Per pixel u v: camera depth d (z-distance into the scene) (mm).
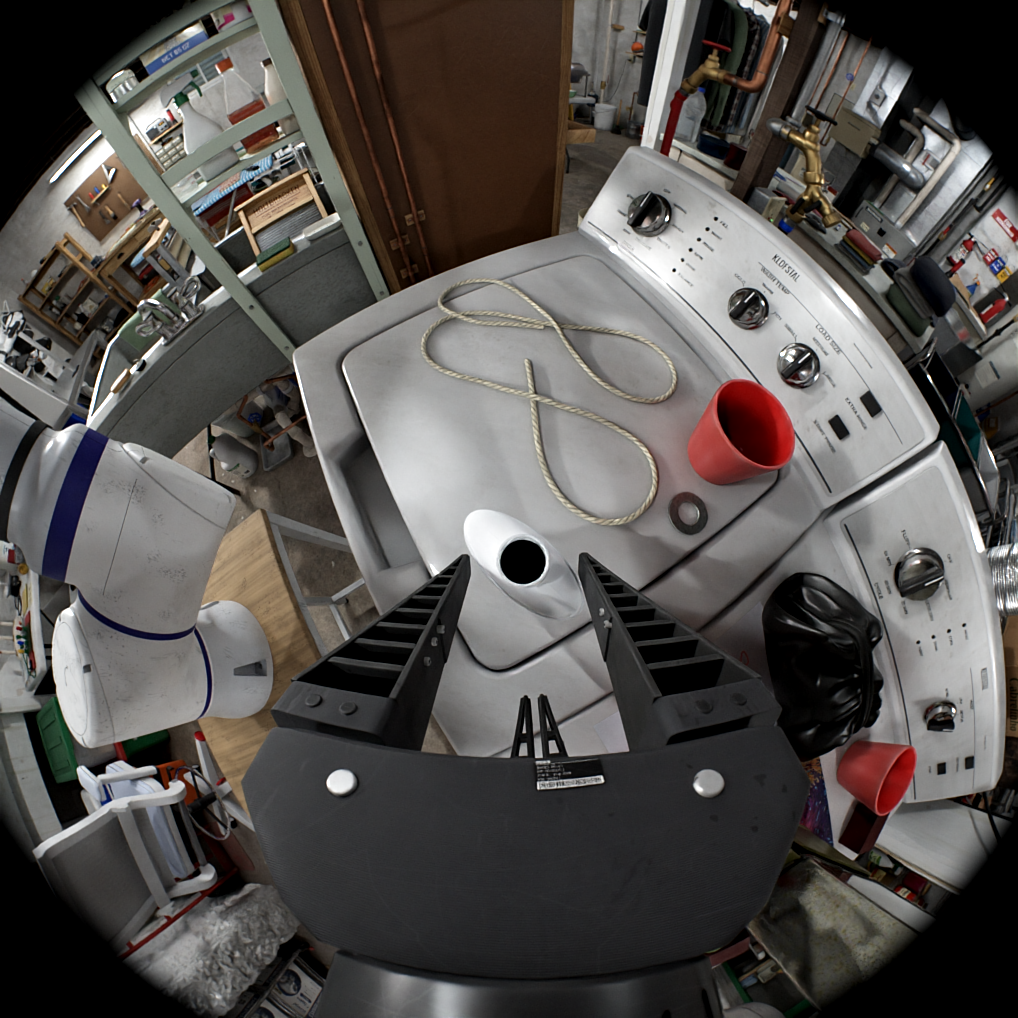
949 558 182
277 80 219
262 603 423
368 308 455
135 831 328
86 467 141
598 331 416
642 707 76
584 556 180
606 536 345
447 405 393
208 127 225
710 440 293
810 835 186
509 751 299
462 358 411
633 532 345
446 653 123
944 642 182
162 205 283
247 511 1358
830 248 575
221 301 604
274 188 699
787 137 193
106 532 157
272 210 751
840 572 322
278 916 643
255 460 1397
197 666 274
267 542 447
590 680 311
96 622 155
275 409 1226
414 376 407
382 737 62
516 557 341
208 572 281
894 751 172
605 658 119
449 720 306
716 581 330
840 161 838
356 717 65
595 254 471
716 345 393
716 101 640
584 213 1511
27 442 88
